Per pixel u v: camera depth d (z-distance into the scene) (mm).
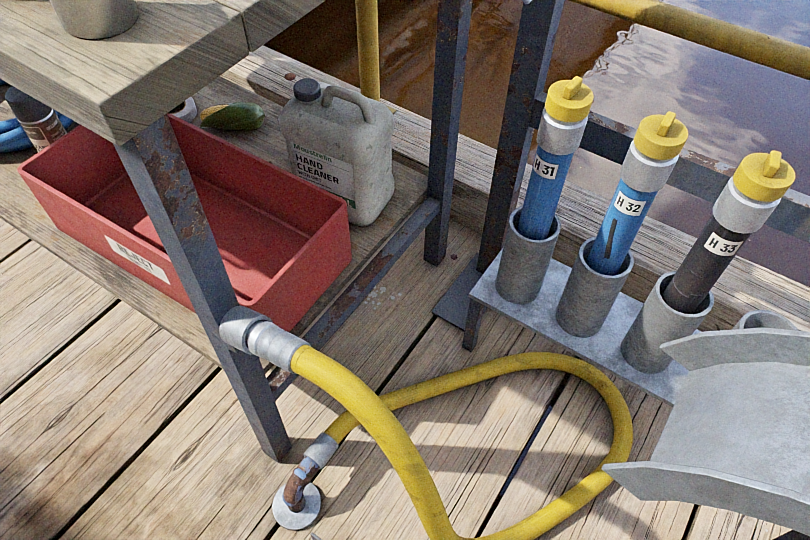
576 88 825
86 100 490
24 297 1425
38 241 1206
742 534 1139
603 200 1428
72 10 510
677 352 578
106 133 512
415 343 1391
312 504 1146
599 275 987
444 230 1408
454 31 990
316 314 1124
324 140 1079
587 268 995
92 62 513
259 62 1724
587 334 1125
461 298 1429
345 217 1072
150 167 569
